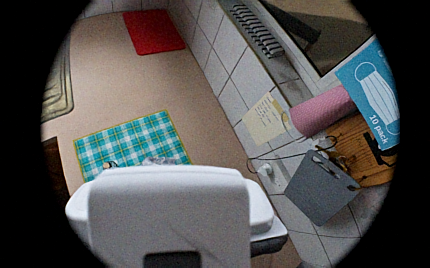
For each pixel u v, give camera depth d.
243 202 0.061
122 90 0.586
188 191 0.056
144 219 0.051
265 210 0.145
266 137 0.521
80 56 0.576
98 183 0.052
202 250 0.055
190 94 0.683
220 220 0.058
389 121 0.173
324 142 0.357
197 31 0.677
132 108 0.573
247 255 0.060
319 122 0.316
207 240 0.056
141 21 0.751
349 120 0.282
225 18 0.502
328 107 0.274
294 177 0.395
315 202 0.359
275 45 0.449
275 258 0.525
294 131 0.422
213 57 0.638
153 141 0.550
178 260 0.051
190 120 0.634
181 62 0.737
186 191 0.056
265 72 0.442
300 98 0.431
